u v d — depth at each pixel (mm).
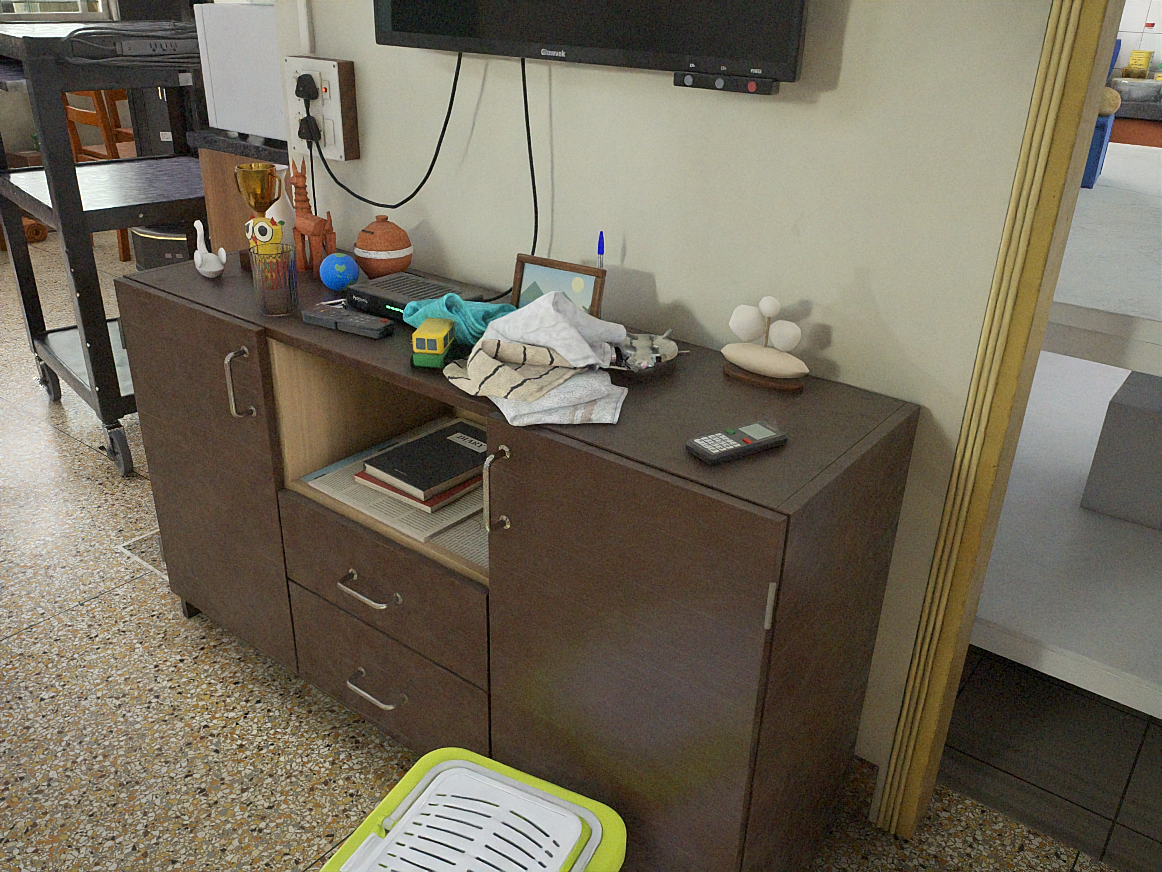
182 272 1713
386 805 1259
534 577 1246
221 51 2088
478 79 1556
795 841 1381
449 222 1700
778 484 1052
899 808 1512
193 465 1717
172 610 2015
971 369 1221
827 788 1442
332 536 1511
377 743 1685
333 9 1705
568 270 1410
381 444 1707
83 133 5069
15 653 1877
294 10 1767
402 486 1517
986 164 1132
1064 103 1063
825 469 1088
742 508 1008
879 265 1250
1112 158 2629
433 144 1663
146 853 1464
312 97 1728
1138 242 1760
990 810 1585
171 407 1697
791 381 1302
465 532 1447
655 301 1485
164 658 1876
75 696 1772
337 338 1429
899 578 1381
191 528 1803
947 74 1126
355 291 1533
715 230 1381
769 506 1008
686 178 1382
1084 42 1033
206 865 1448
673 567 1092
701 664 1115
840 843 1516
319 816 1537
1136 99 3820
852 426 1195
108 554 2199
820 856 1492
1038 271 1135
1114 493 1979
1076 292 1460
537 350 1228
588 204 1503
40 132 2187
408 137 1694
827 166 1250
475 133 1597
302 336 1433
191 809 1543
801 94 1240
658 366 1310
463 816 1233
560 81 1460
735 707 1104
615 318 1543
